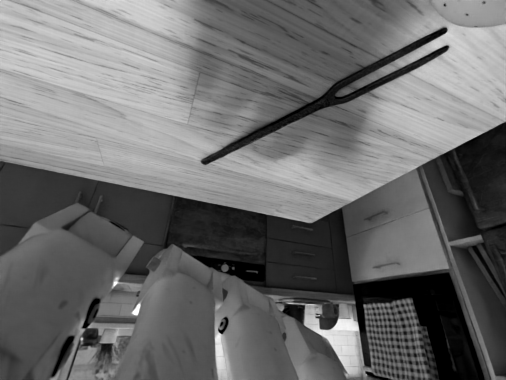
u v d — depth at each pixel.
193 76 0.125
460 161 1.039
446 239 1.115
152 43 0.111
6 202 1.094
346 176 0.205
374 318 1.258
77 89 0.136
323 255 1.635
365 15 0.096
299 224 1.666
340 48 0.109
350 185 0.218
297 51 0.111
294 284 1.465
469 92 0.126
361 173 0.200
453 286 1.082
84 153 0.192
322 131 0.157
